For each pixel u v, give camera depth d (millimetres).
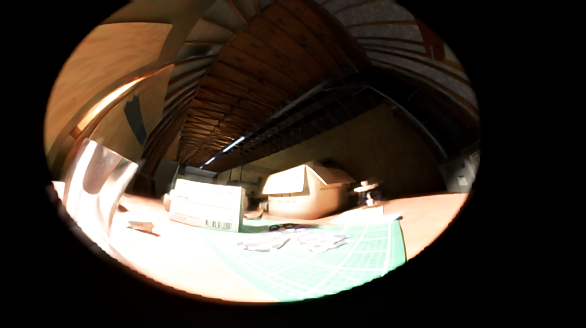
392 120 2623
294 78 3543
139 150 988
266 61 2691
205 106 4064
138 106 682
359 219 161
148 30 176
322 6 674
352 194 2676
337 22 1012
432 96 569
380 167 2442
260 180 6588
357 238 77
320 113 4450
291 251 83
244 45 2040
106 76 176
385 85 1533
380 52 1064
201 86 3070
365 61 1943
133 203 176
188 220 182
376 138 2972
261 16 1167
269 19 1232
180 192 242
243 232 181
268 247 99
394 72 1284
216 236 135
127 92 442
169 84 1206
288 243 116
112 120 378
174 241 73
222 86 3332
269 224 267
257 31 1660
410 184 1370
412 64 623
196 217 194
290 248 94
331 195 410
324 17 1123
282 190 457
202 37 909
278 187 499
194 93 2989
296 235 148
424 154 1357
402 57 677
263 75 3227
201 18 442
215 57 2090
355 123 3923
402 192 1443
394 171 1996
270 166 6812
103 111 281
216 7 406
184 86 1876
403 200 168
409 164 1679
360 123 3731
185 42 682
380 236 53
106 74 168
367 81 3166
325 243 89
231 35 1540
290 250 87
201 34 819
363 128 3547
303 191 402
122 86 435
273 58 2610
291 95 4481
